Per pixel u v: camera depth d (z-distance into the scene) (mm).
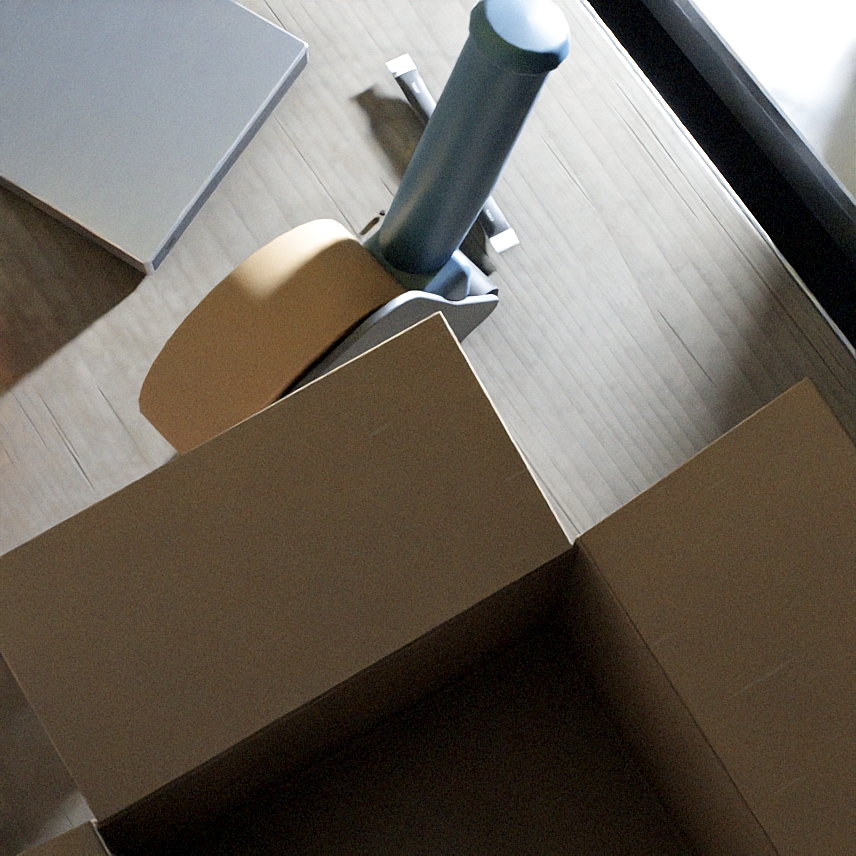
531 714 873
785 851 695
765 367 924
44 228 943
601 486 908
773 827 697
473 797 863
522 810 862
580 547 733
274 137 956
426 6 976
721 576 705
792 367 924
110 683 707
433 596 724
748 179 1609
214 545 715
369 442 724
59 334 928
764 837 703
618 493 907
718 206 947
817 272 1587
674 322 930
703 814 785
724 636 705
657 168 952
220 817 852
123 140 935
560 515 904
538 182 950
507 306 932
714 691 706
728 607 704
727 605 704
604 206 947
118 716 706
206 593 713
